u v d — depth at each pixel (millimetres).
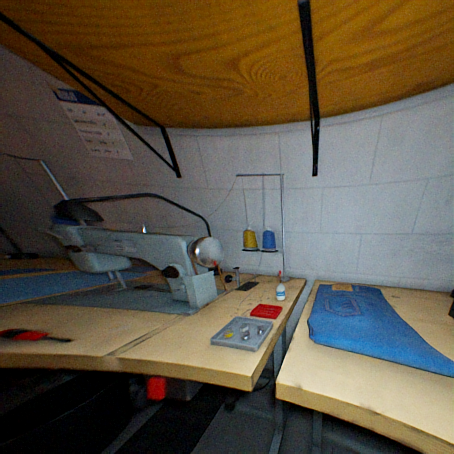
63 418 664
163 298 541
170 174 775
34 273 798
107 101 643
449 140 529
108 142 793
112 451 775
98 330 395
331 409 242
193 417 748
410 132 540
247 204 732
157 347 332
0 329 425
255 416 781
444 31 396
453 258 617
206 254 444
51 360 349
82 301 533
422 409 233
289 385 250
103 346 346
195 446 675
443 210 579
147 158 776
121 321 424
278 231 738
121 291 600
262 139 638
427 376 279
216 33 392
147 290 607
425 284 666
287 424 790
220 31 388
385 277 692
